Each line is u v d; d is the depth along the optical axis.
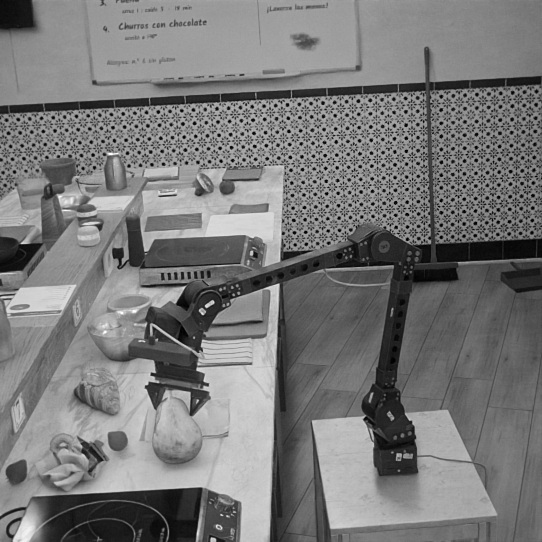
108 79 5.292
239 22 5.186
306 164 5.453
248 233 3.314
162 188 4.028
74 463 1.867
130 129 5.391
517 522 3.170
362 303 5.142
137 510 1.617
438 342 4.597
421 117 5.360
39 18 5.196
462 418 3.867
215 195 3.892
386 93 5.316
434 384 4.172
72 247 2.848
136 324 2.470
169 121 5.375
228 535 1.579
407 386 4.168
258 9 5.162
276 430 3.007
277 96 5.317
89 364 2.364
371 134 5.394
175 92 5.327
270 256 3.097
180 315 1.835
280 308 3.945
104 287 2.900
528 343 4.528
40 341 2.168
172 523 1.575
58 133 5.401
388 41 5.228
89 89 5.324
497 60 5.260
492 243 5.604
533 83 5.286
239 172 4.185
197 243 3.052
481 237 5.595
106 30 5.203
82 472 1.812
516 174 5.467
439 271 5.354
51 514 1.620
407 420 2.132
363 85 5.309
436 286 5.326
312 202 5.528
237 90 5.322
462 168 5.457
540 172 5.462
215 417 2.052
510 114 5.352
